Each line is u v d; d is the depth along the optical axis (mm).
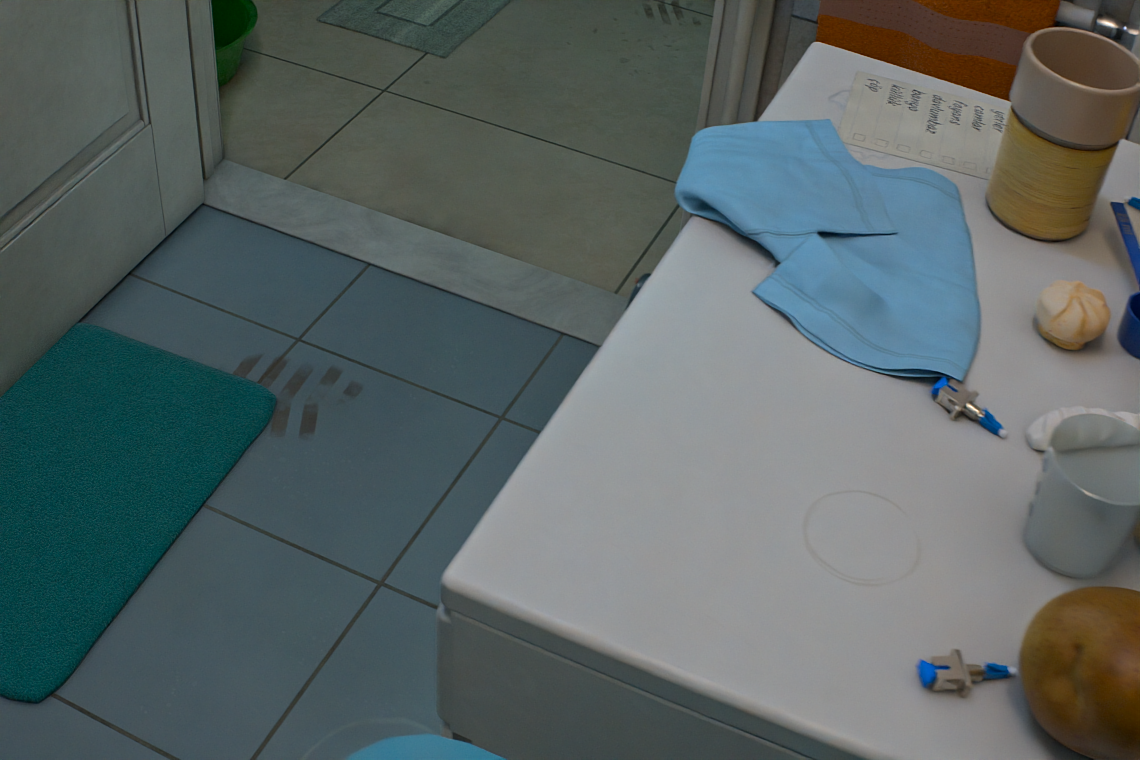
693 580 664
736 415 749
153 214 2095
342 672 1606
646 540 680
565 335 2069
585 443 724
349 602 1681
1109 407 778
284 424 1889
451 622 671
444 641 684
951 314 819
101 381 1908
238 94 2480
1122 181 955
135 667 1582
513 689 684
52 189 1848
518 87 2564
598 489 702
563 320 2085
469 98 2523
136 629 1622
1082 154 840
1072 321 793
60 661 1567
